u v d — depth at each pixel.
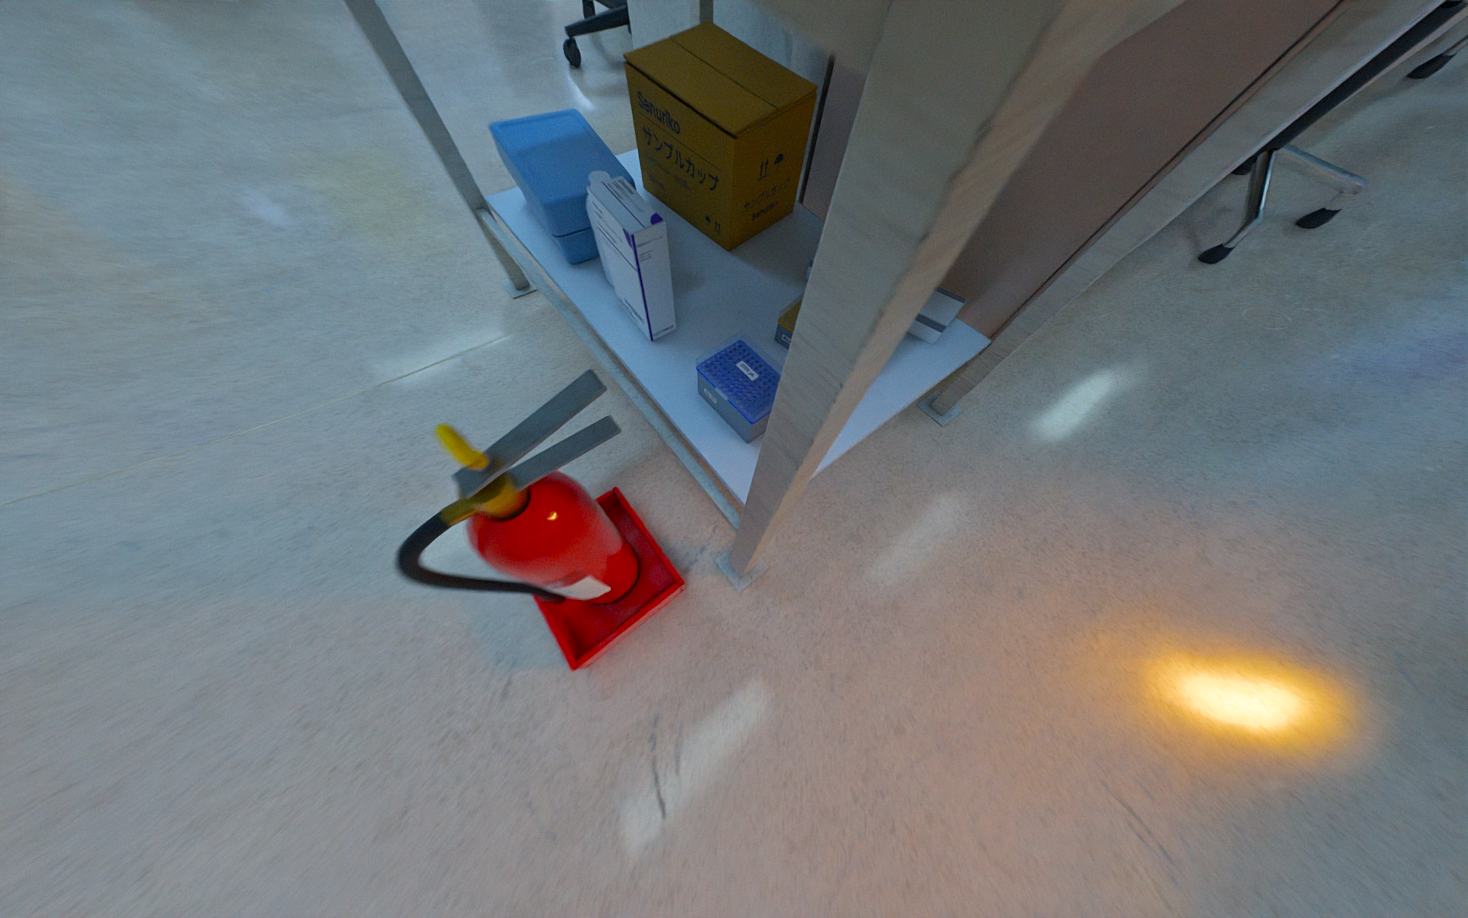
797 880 0.562
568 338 0.984
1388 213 1.247
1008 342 0.718
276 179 1.165
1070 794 0.623
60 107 1.193
